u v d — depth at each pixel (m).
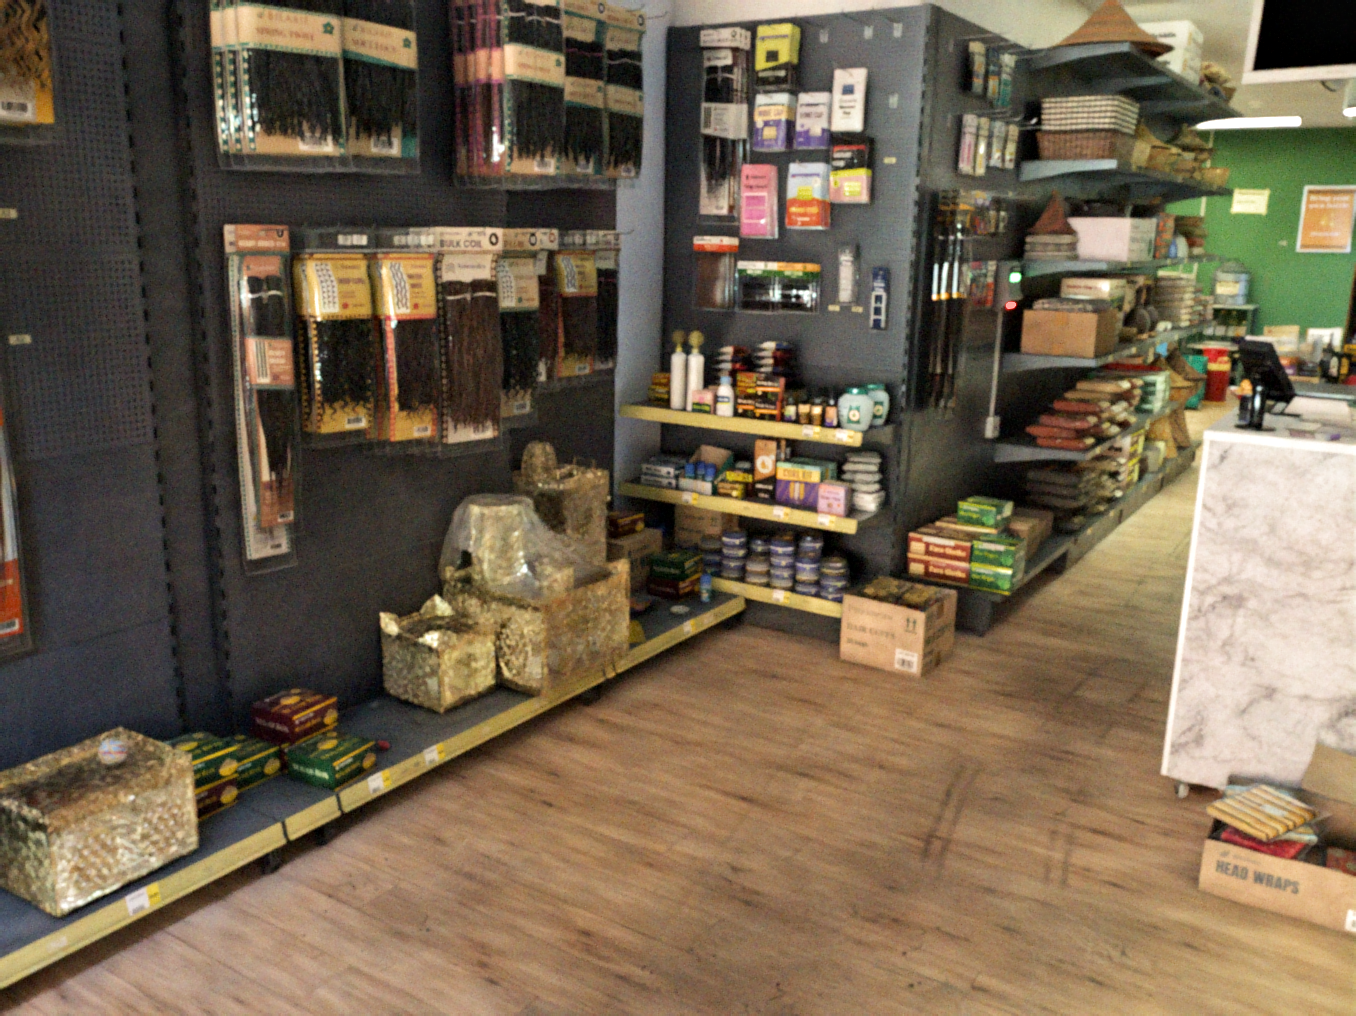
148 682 2.569
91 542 2.410
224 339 2.604
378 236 3.008
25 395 2.252
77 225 2.289
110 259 2.356
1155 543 5.487
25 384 2.249
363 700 3.123
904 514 4.222
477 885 2.525
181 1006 2.117
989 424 4.841
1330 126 10.701
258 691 2.825
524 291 3.210
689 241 4.431
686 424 4.213
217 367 2.600
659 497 4.349
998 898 2.516
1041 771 3.118
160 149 2.443
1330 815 2.716
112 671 2.492
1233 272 11.084
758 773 3.074
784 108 4.021
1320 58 3.703
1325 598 2.680
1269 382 2.747
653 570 4.066
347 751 2.679
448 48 3.039
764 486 4.220
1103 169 5.034
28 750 2.361
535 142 3.043
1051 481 4.958
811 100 3.989
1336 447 2.608
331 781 2.631
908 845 2.727
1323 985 2.243
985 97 4.291
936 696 3.612
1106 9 4.693
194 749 2.515
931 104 3.892
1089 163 4.589
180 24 2.443
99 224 2.326
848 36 3.999
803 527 4.388
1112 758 3.205
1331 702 2.714
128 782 2.248
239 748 2.683
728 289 4.306
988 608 4.113
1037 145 4.889
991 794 2.984
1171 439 6.713
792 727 3.364
